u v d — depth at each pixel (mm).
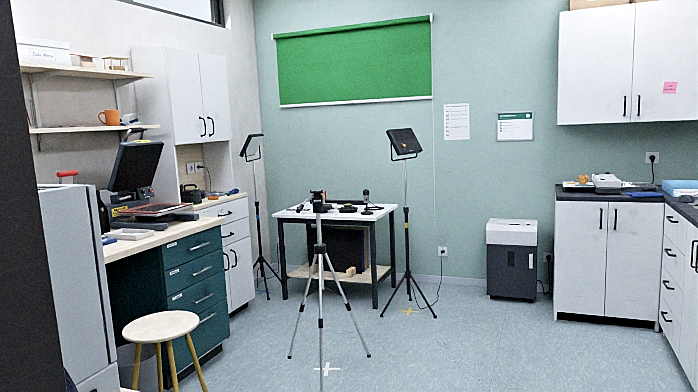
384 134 4351
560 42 3441
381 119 4339
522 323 3470
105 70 2783
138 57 3259
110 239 2524
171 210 2883
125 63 3240
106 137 3111
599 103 3412
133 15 3296
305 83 4537
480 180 4104
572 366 2856
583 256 3321
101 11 3061
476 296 4028
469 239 4218
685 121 3501
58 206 894
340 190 4599
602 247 3268
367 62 4286
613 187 3271
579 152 3789
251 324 3670
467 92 4029
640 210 3150
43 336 298
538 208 3968
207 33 4010
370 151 4426
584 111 3454
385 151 4373
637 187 3276
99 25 3049
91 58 2798
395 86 4226
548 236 3974
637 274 3216
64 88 2836
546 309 3697
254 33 4646
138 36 3339
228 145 3846
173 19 3646
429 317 3649
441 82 4094
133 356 2740
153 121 3299
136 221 2894
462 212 4203
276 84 4670
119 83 3145
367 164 4457
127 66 3256
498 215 4095
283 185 4820
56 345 306
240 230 3796
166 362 2756
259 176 4769
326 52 4415
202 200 3573
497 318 3575
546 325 3420
